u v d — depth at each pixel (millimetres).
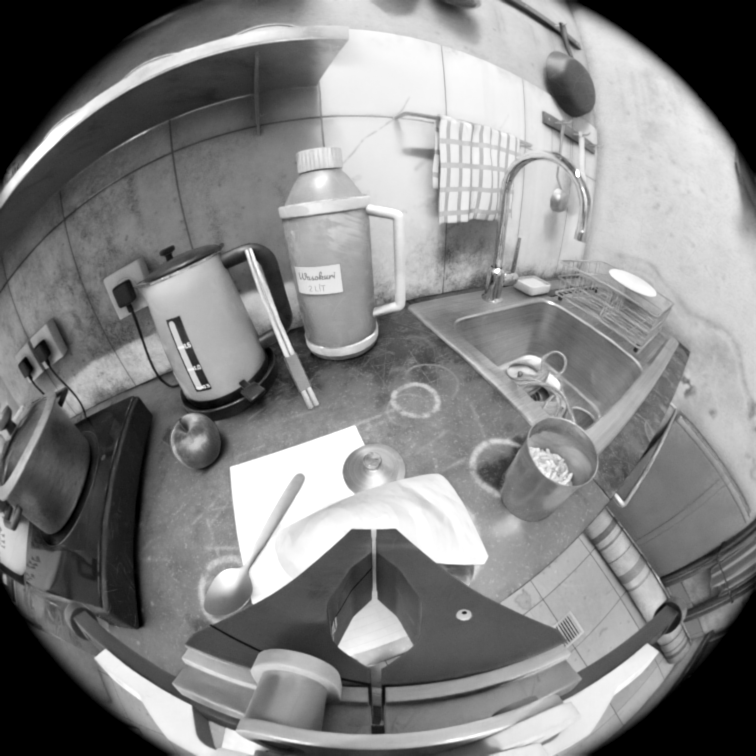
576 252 706
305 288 343
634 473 652
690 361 425
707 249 241
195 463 252
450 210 424
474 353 419
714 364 327
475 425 314
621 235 543
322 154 239
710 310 305
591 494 220
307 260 312
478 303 560
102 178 155
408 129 331
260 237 376
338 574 69
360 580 77
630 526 653
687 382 448
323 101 253
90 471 183
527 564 182
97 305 279
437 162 368
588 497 219
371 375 394
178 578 168
